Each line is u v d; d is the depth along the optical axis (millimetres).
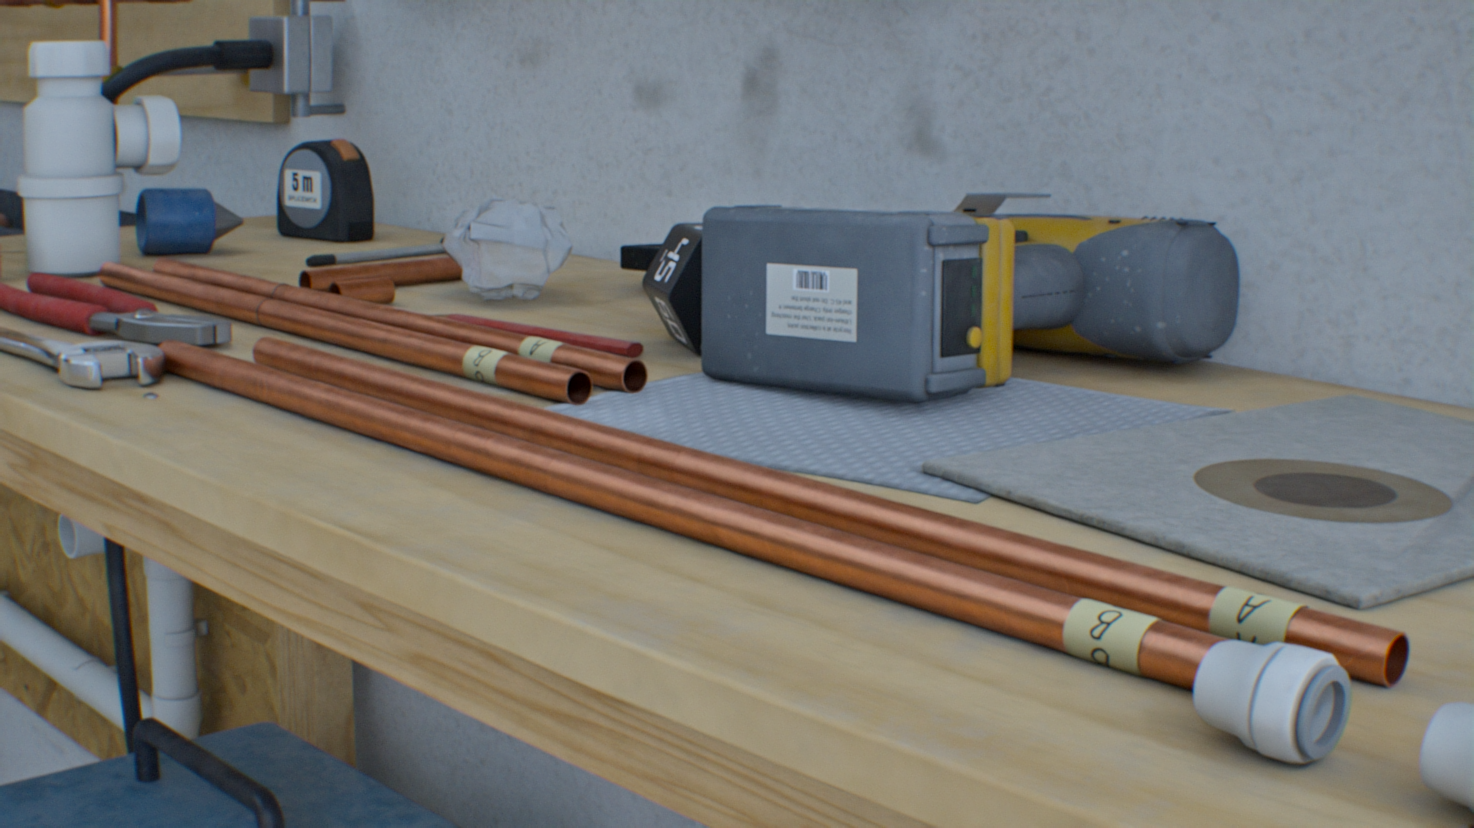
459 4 1408
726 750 597
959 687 484
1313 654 427
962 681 488
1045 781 423
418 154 1469
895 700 474
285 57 1463
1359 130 895
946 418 805
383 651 739
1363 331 908
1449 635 527
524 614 547
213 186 1716
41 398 809
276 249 1326
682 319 929
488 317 1046
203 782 1344
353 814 1302
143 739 1326
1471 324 865
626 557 594
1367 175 895
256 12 1592
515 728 680
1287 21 916
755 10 1184
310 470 694
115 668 1939
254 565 808
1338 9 895
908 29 1096
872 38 1117
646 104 1269
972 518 648
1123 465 704
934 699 475
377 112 1504
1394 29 874
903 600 548
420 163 1468
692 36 1229
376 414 737
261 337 971
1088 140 1014
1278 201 934
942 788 436
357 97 1523
